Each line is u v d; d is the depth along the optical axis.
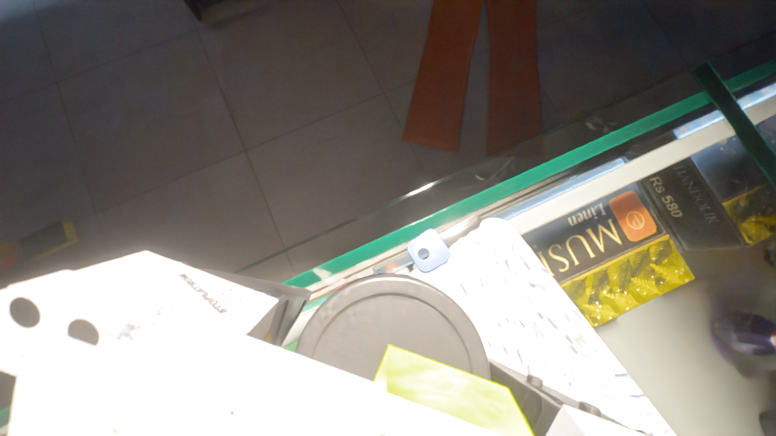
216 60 1.176
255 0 1.225
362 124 1.130
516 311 0.173
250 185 1.088
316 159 1.106
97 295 0.060
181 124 1.129
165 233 1.057
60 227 1.017
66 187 1.085
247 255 1.044
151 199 1.078
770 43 1.193
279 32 1.199
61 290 0.058
